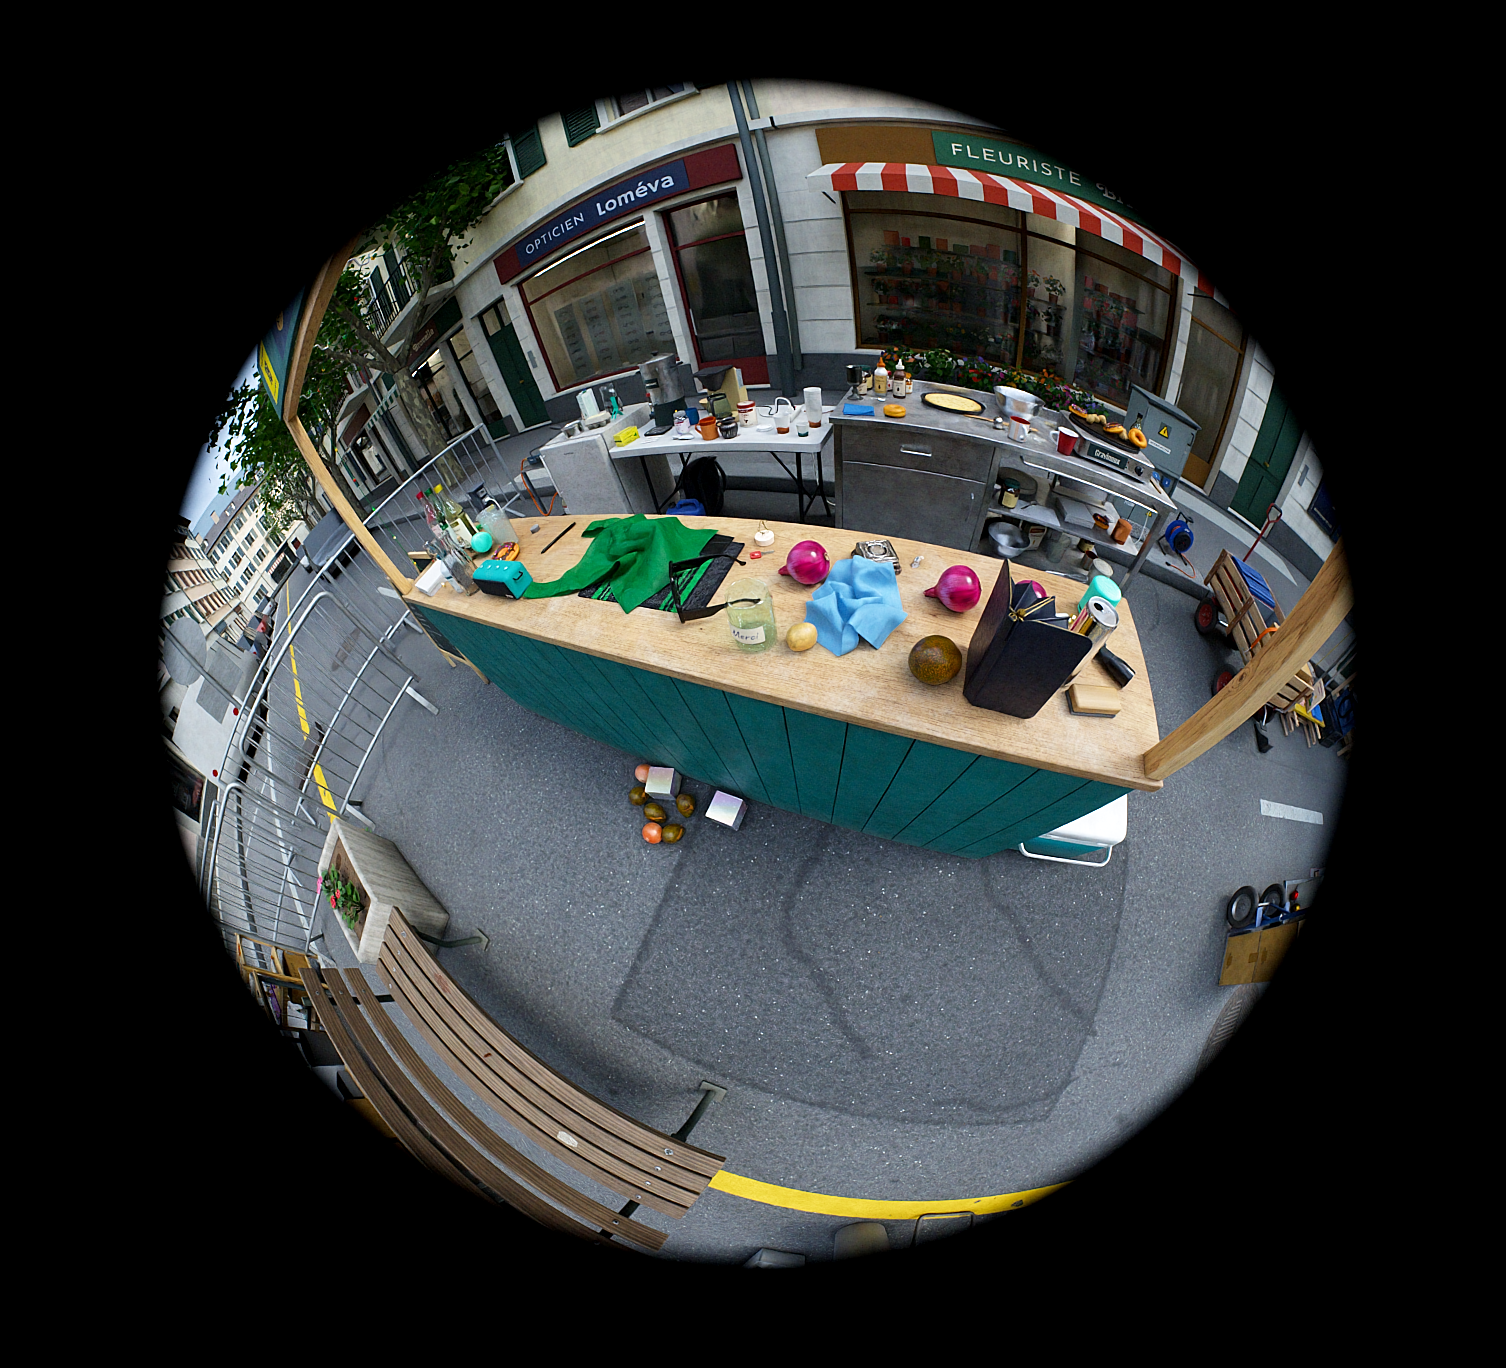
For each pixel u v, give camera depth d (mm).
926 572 669
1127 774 388
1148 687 451
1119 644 510
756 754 884
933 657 480
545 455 1944
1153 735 404
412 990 620
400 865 1244
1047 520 1304
